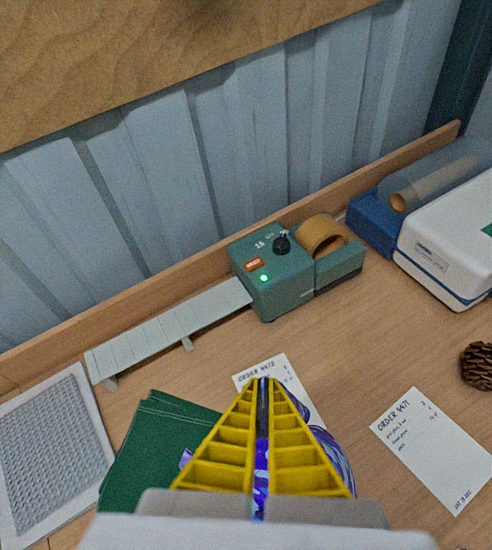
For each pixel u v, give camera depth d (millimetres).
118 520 70
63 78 470
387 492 520
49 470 590
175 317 673
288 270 627
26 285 659
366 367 633
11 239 606
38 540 535
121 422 634
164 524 69
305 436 119
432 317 673
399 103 844
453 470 524
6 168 519
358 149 903
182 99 581
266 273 630
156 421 620
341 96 742
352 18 639
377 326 677
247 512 83
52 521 545
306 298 705
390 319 682
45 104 479
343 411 594
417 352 637
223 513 82
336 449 316
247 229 750
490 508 493
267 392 149
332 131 794
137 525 69
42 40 435
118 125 573
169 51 513
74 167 565
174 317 677
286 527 68
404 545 64
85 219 632
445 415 569
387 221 731
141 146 597
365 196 784
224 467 101
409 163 878
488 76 828
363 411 590
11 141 487
